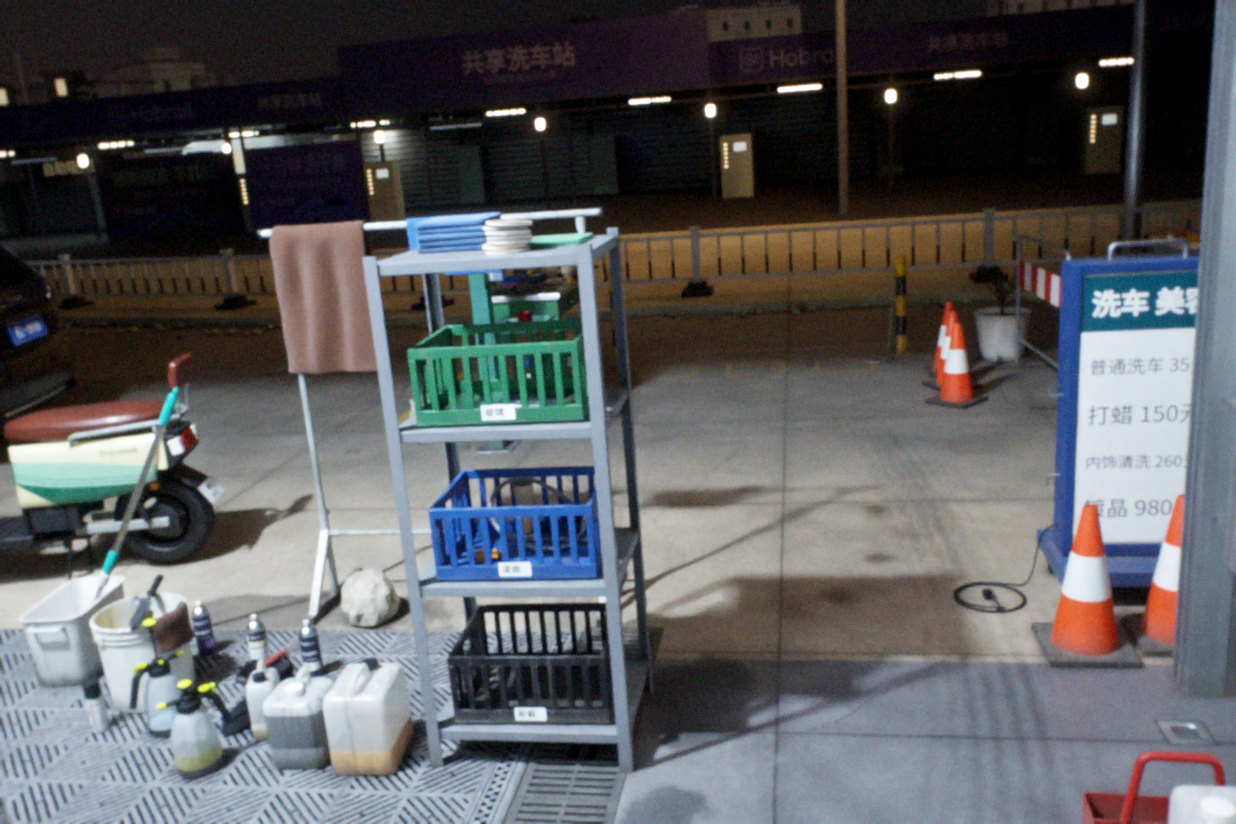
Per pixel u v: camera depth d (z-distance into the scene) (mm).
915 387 6988
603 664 2953
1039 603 3808
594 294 2636
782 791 2843
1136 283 3517
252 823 2880
